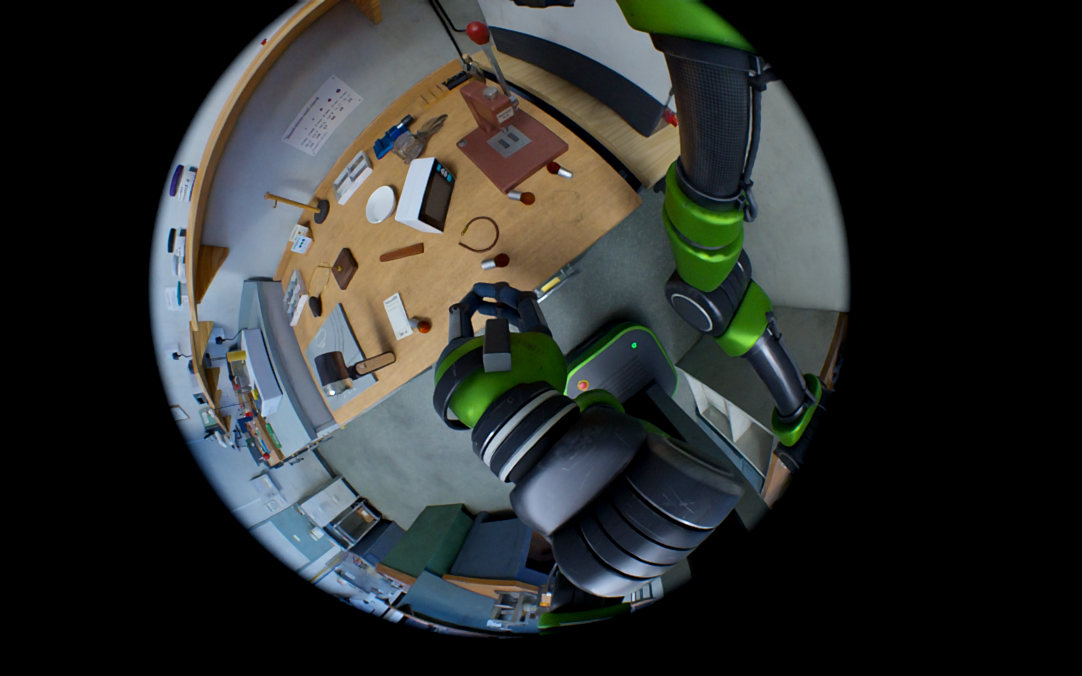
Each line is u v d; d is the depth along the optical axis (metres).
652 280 0.964
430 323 0.382
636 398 0.725
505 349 0.107
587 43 0.164
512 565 0.487
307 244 0.479
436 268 0.380
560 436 0.076
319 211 0.462
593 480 0.058
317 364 0.241
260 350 0.383
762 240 0.409
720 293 0.140
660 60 0.105
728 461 0.170
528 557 0.868
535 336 0.140
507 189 0.335
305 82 0.174
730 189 0.071
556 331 1.083
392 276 0.404
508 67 0.333
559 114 0.359
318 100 0.243
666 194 0.129
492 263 0.338
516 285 0.347
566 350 1.069
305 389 0.460
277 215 0.401
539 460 0.071
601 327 1.029
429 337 0.383
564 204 0.330
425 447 1.274
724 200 0.078
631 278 0.994
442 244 0.378
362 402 0.434
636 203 0.300
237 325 0.460
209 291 0.252
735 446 0.360
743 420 0.384
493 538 0.790
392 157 0.418
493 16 0.198
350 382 0.267
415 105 0.412
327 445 1.662
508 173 0.331
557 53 0.230
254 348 0.362
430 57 0.324
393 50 0.249
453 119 0.382
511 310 0.219
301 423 0.368
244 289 0.404
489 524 0.963
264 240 0.410
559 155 0.324
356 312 0.431
